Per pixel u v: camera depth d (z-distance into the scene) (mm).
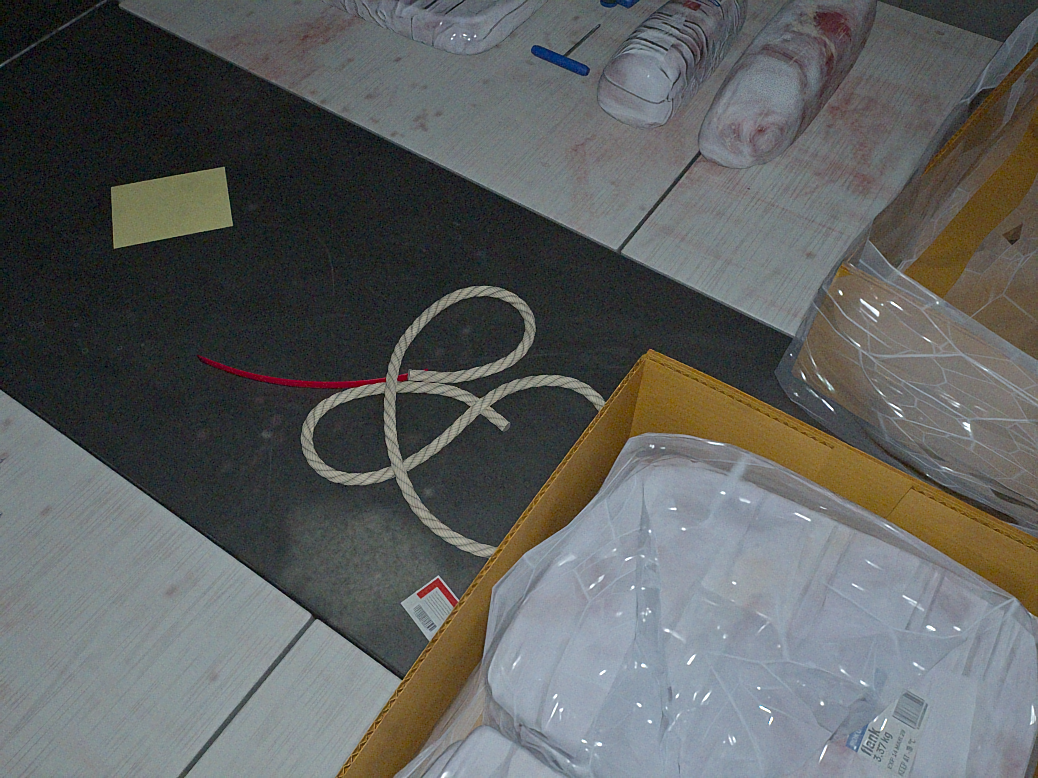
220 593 758
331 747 689
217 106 1110
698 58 1061
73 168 1049
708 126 1005
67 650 733
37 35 1189
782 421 662
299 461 829
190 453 835
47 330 916
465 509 801
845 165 1045
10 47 1175
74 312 929
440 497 807
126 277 955
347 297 939
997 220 989
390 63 1156
